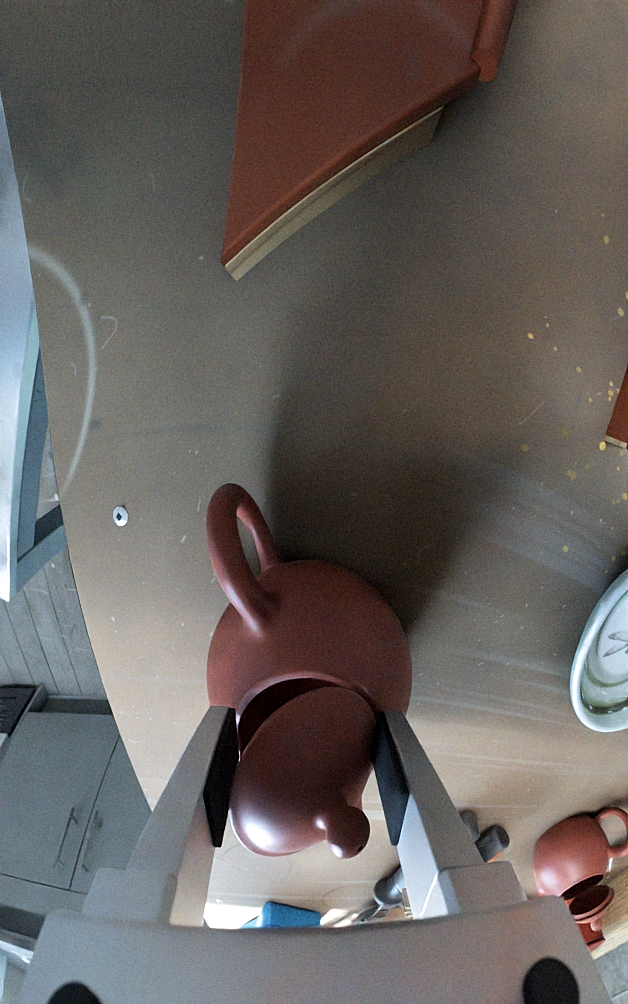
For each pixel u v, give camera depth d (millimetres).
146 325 50
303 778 82
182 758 72
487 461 96
